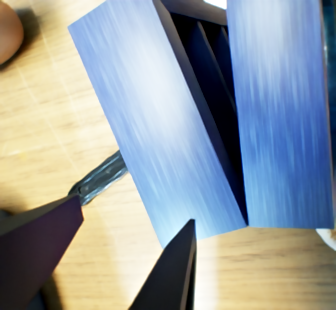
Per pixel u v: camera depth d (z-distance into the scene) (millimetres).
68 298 344
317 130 114
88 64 141
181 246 93
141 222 294
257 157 123
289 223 124
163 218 142
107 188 301
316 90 112
